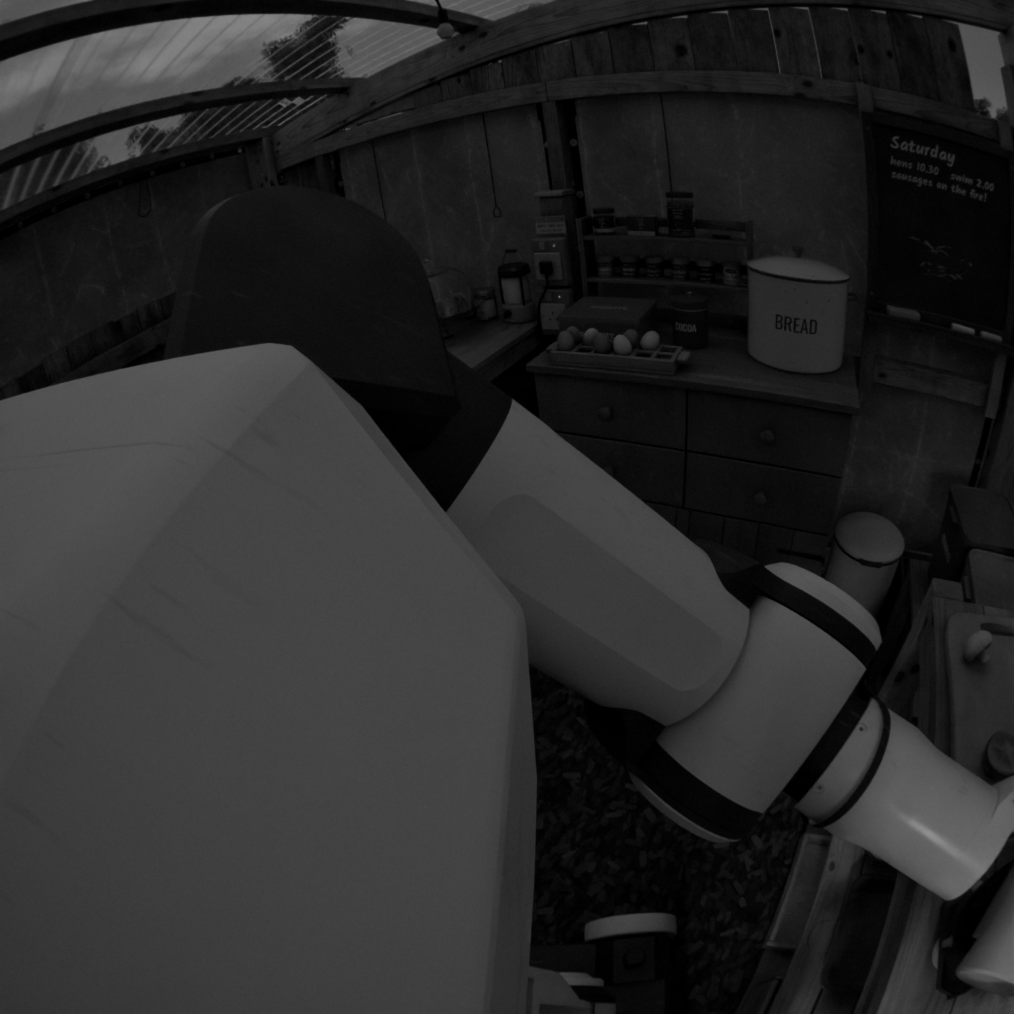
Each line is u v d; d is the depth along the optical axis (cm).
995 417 116.4
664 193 145.1
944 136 83.1
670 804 21.6
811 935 61.2
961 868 14.4
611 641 21.4
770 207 131.7
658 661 22.0
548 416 148.2
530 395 186.4
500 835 5.9
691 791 21.5
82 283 150.5
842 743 21.6
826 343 114.3
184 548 5.4
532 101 140.5
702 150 131.6
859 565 141.7
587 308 149.2
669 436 133.6
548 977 34.0
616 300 154.0
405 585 7.6
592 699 24.4
